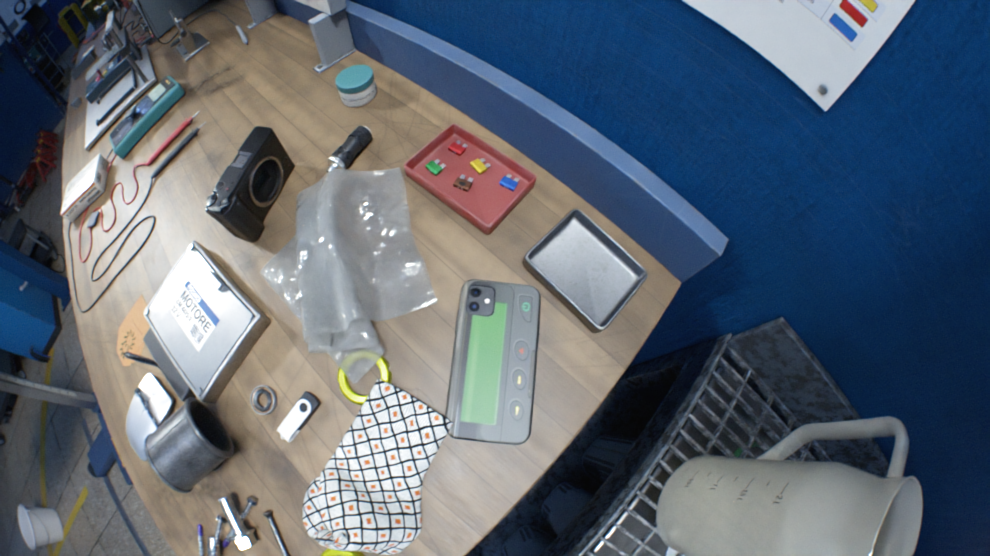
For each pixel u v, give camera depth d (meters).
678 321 0.480
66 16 2.175
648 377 0.592
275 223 0.385
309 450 0.301
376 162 0.419
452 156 0.421
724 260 0.337
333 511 0.246
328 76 0.480
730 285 0.352
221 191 0.316
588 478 0.695
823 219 0.209
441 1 0.346
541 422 0.322
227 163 0.418
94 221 0.373
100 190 0.391
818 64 0.137
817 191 0.200
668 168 0.317
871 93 0.116
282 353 0.333
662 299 0.370
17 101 1.040
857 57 0.109
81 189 0.361
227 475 0.282
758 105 0.199
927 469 0.167
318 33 0.425
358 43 0.484
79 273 0.347
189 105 0.470
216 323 0.314
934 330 0.139
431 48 0.390
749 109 0.208
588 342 0.351
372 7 0.433
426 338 0.346
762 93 0.190
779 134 0.200
